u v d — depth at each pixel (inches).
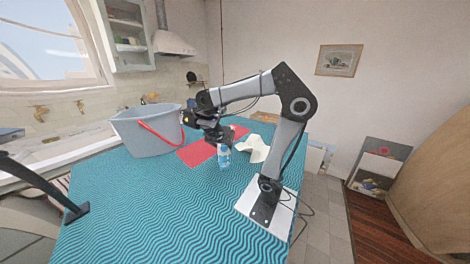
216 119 13.80
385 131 42.43
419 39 29.75
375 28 34.22
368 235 34.25
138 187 17.85
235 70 75.20
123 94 48.47
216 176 20.70
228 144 16.91
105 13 30.12
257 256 10.63
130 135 21.86
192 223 13.54
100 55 38.53
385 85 38.04
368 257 29.27
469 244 24.76
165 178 19.93
